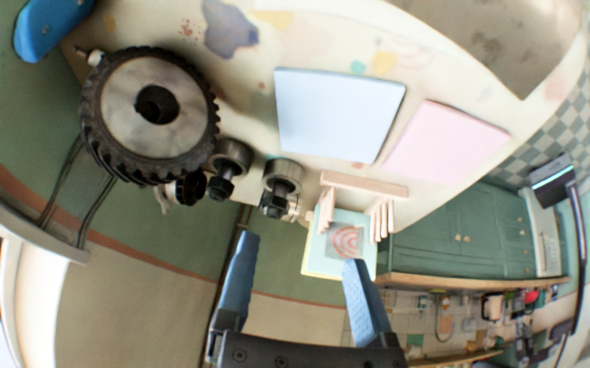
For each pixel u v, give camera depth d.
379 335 0.092
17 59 0.105
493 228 1.195
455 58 0.145
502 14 0.089
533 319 1.306
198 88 0.202
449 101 0.184
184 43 0.184
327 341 1.329
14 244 0.232
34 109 0.174
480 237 1.157
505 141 0.188
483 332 1.339
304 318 1.395
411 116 0.214
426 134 0.217
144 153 0.155
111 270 0.404
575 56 0.062
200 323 1.135
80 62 0.203
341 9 0.139
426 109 0.190
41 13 0.063
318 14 0.147
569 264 1.047
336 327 1.378
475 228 1.184
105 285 0.382
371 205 0.396
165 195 0.342
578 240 0.695
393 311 1.438
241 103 0.247
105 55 0.191
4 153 0.132
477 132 0.193
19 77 0.124
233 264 0.106
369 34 0.152
